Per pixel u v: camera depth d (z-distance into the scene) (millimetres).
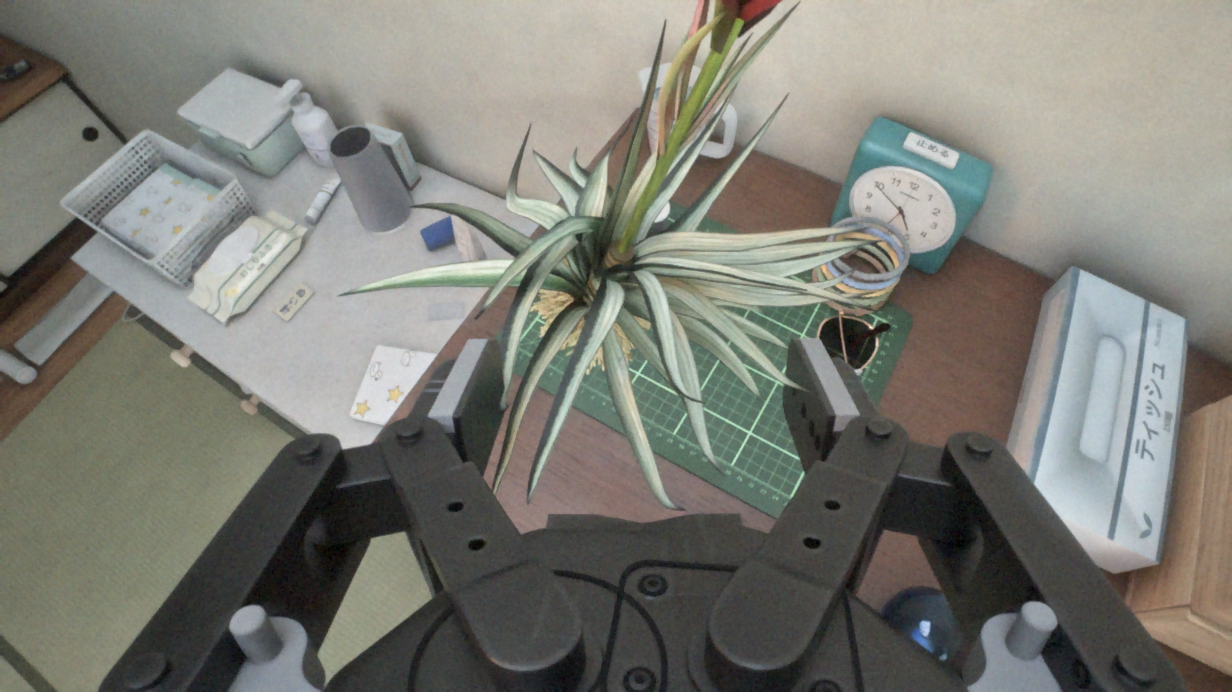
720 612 70
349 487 108
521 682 64
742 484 454
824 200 584
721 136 629
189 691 65
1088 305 472
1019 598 84
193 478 1517
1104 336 463
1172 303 495
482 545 84
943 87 459
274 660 77
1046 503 95
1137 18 346
